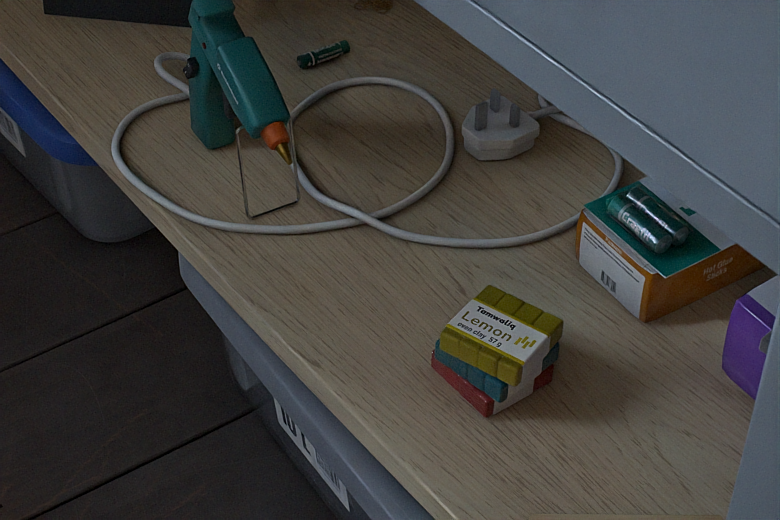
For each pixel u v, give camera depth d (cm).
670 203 110.8
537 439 99.9
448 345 100.5
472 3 54.6
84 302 137.6
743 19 44.2
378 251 113.4
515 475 97.5
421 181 119.5
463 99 127.6
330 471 115.1
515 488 96.7
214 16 114.8
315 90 128.1
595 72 50.4
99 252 142.7
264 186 118.7
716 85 46.0
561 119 125.0
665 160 49.0
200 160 121.0
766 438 48.8
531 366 99.5
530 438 99.9
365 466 105.8
